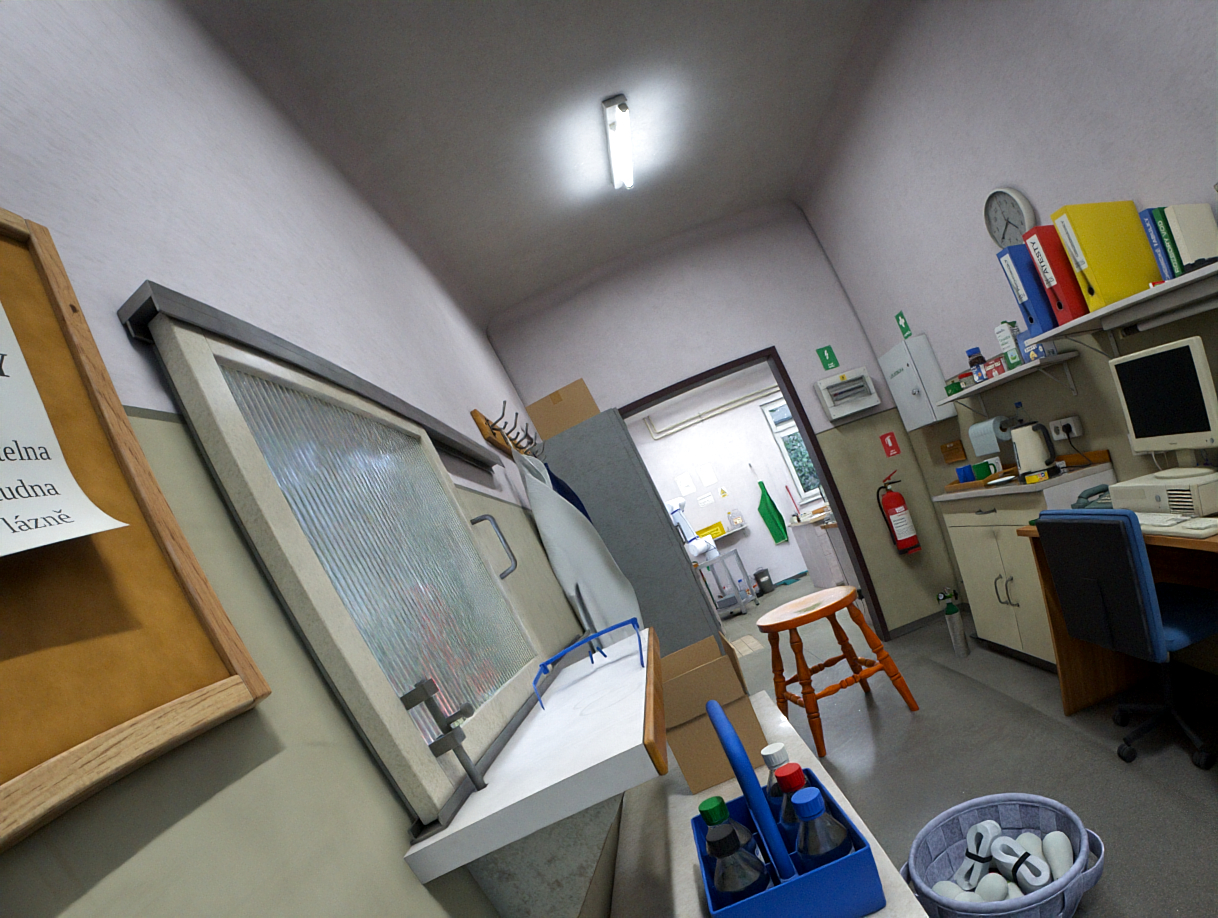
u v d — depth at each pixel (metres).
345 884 0.379
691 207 2.058
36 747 0.174
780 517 7.219
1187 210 0.590
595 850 0.544
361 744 0.456
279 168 0.566
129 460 0.240
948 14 0.652
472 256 1.869
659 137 1.405
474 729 0.607
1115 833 1.347
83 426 0.208
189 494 0.317
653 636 0.917
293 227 0.581
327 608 0.409
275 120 0.586
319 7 0.437
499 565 1.077
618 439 2.235
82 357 0.197
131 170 0.233
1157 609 1.129
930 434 2.692
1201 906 1.023
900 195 1.536
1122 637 1.287
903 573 3.361
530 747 0.582
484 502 1.153
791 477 7.030
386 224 1.283
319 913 0.344
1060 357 1.381
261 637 0.369
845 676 3.336
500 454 1.561
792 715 3.167
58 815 0.186
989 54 0.686
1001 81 0.739
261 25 0.418
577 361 2.760
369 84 0.716
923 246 1.679
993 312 1.616
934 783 1.980
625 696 0.581
